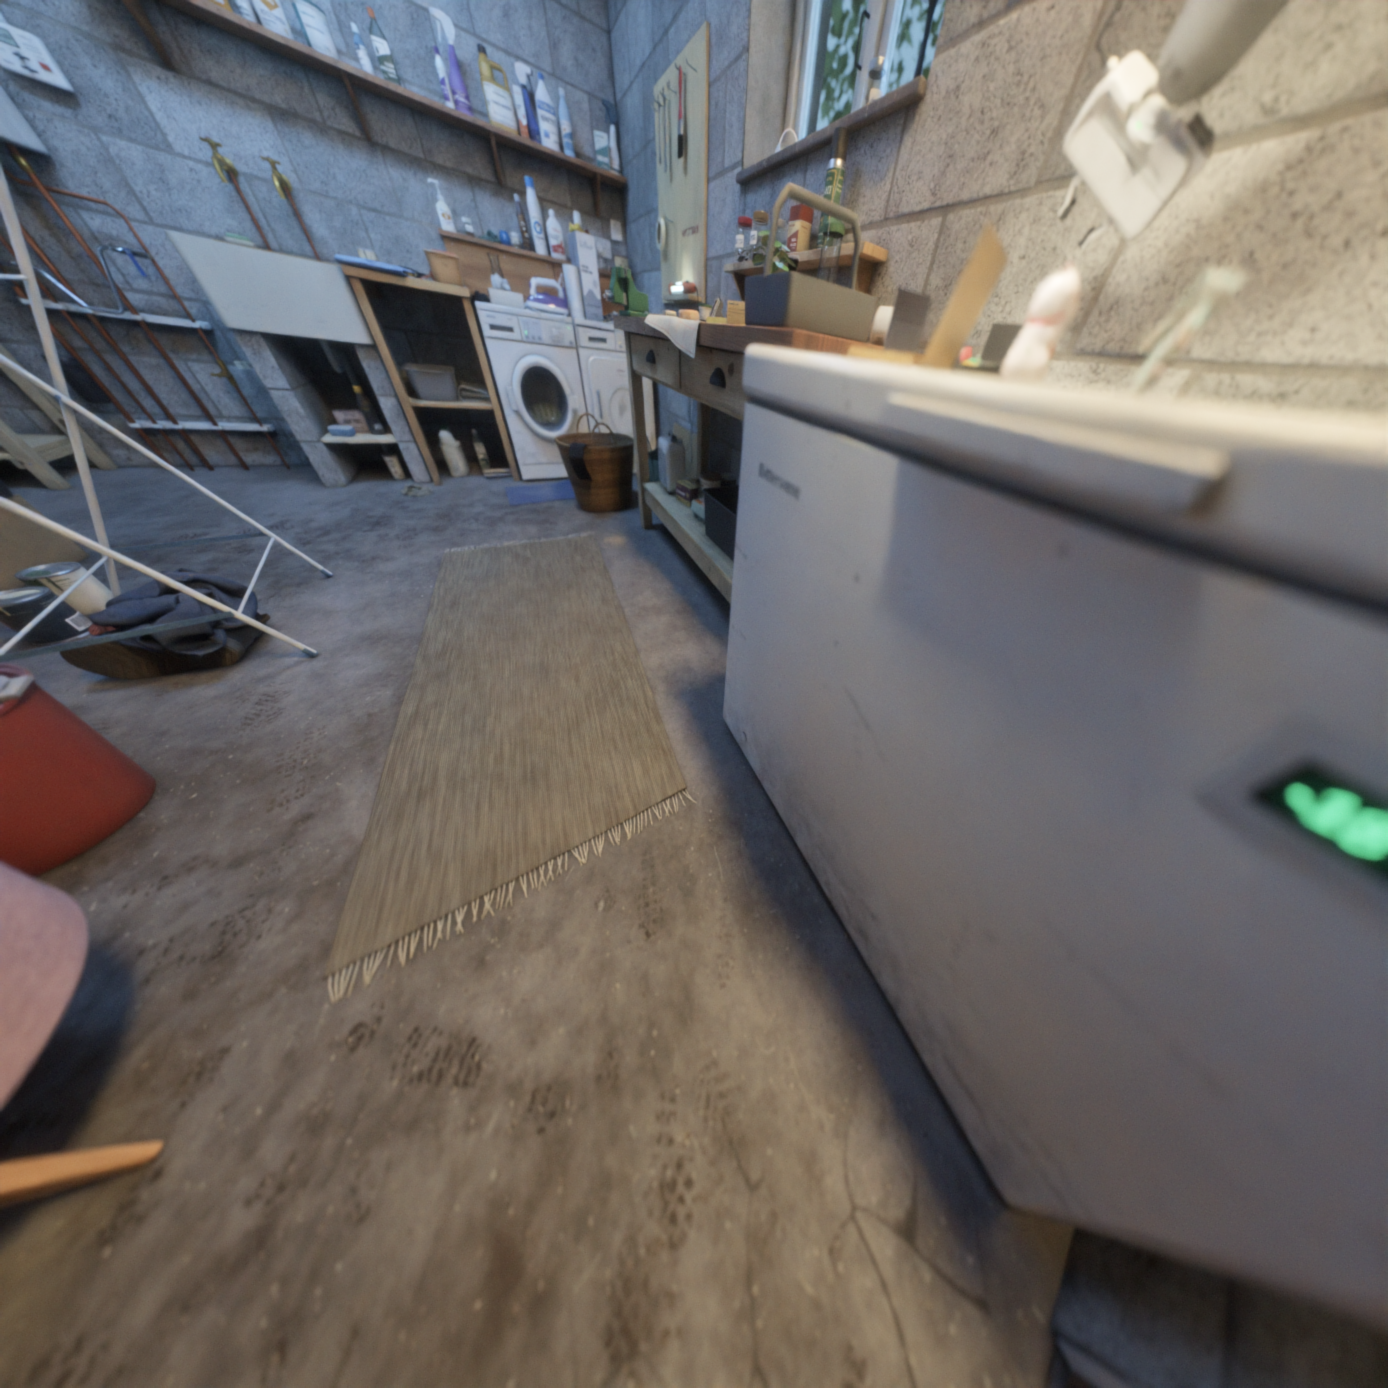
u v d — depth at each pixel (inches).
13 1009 16.33
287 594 53.86
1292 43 19.99
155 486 73.40
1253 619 8.58
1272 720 8.69
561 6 79.69
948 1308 18.67
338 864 29.70
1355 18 18.73
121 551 45.30
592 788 36.64
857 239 32.18
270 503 74.06
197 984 24.12
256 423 83.91
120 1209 18.50
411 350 91.39
